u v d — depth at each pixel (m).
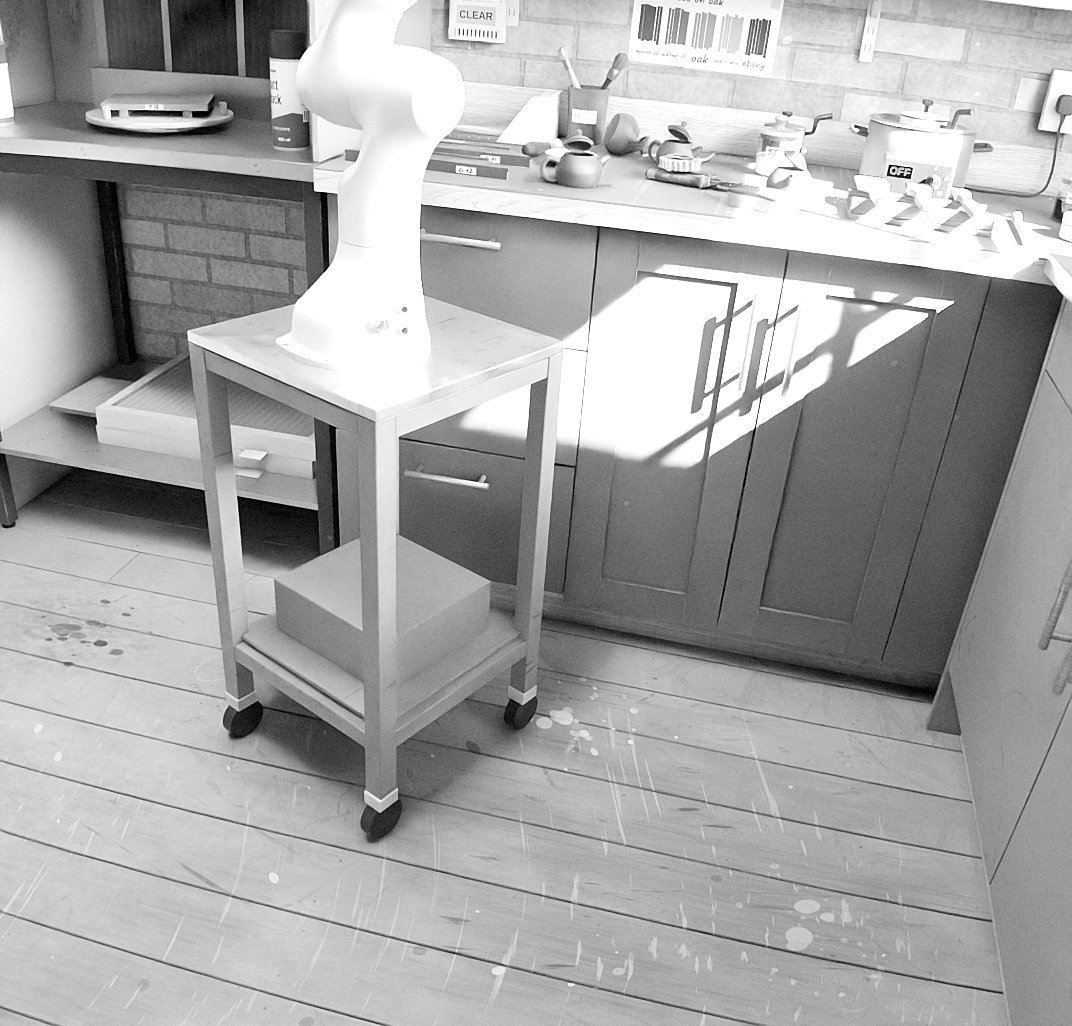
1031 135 1.983
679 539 1.924
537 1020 1.334
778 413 1.754
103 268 2.562
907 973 1.431
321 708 1.558
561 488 1.921
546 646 2.067
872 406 1.719
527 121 1.998
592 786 1.726
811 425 1.759
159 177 1.825
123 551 2.271
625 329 1.745
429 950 1.419
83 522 2.370
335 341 1.330
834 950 1.462
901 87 2.000
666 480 1.872
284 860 1.541
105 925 1.408
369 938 1.429
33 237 2.279
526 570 1.668
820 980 1.415
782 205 1.595
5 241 2.191
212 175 1.801
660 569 1.965
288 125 1.791
